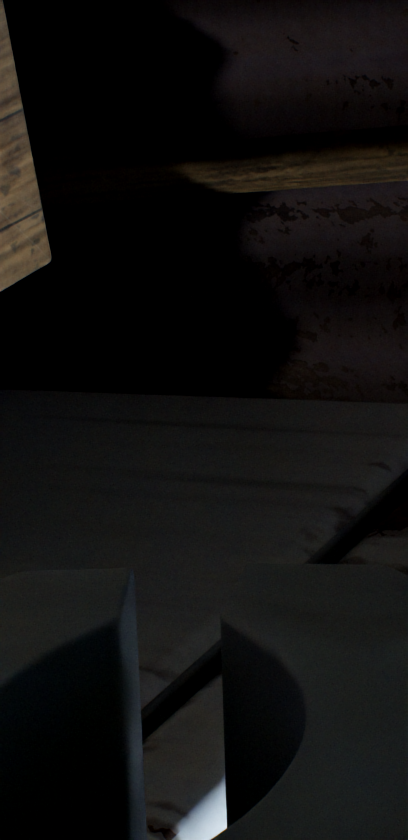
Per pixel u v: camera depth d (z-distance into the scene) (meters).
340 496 0.888
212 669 0.789
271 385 1.156
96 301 1.187
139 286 1.172
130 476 0.955
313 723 0.162
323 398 1.140
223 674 0.194
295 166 0.949
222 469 0.941
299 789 0.152
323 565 0.214
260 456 0.947
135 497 0.931
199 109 1.120
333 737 0.160
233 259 1.141
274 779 0.183
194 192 0.977
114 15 1.111
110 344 1.187
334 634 0.184
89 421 1.031
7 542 0.912
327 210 1.091
